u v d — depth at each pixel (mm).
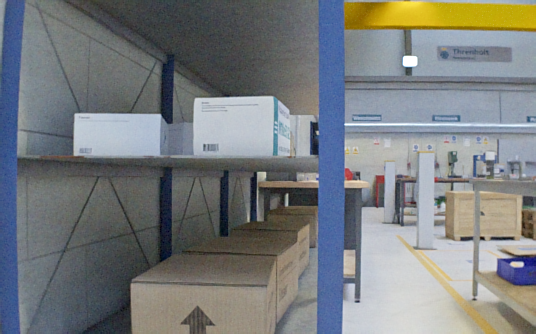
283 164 1244
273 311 1162
